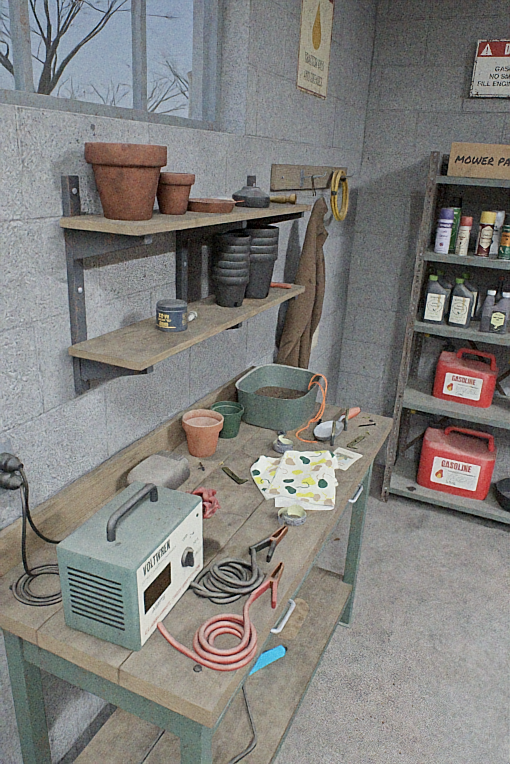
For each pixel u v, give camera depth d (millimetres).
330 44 2325
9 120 1020
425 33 2733
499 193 2813
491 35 2625
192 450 1678
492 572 2626
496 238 2727
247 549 1296
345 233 3043
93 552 969
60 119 1126
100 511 1085
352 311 3314
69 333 1272
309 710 1911
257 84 1839
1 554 1157
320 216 2271
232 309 1628
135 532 1025
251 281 1729
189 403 1842
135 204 1142
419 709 1934
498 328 2678
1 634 1258
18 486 1083
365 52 2759
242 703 1697
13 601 1107
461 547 2792
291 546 1314
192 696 932
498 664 2129
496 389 3108
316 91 2287
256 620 1096
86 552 969
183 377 1772
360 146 2982
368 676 2052
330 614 2056
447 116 2803
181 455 1559
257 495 1509
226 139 1730
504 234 2529
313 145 2384
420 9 2710
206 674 973
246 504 1466
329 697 1963
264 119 1928
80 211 1228
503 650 2193
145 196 1146
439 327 2748
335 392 3491
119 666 982
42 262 1159
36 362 1199
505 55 2606
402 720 1892
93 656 997
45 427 1260
